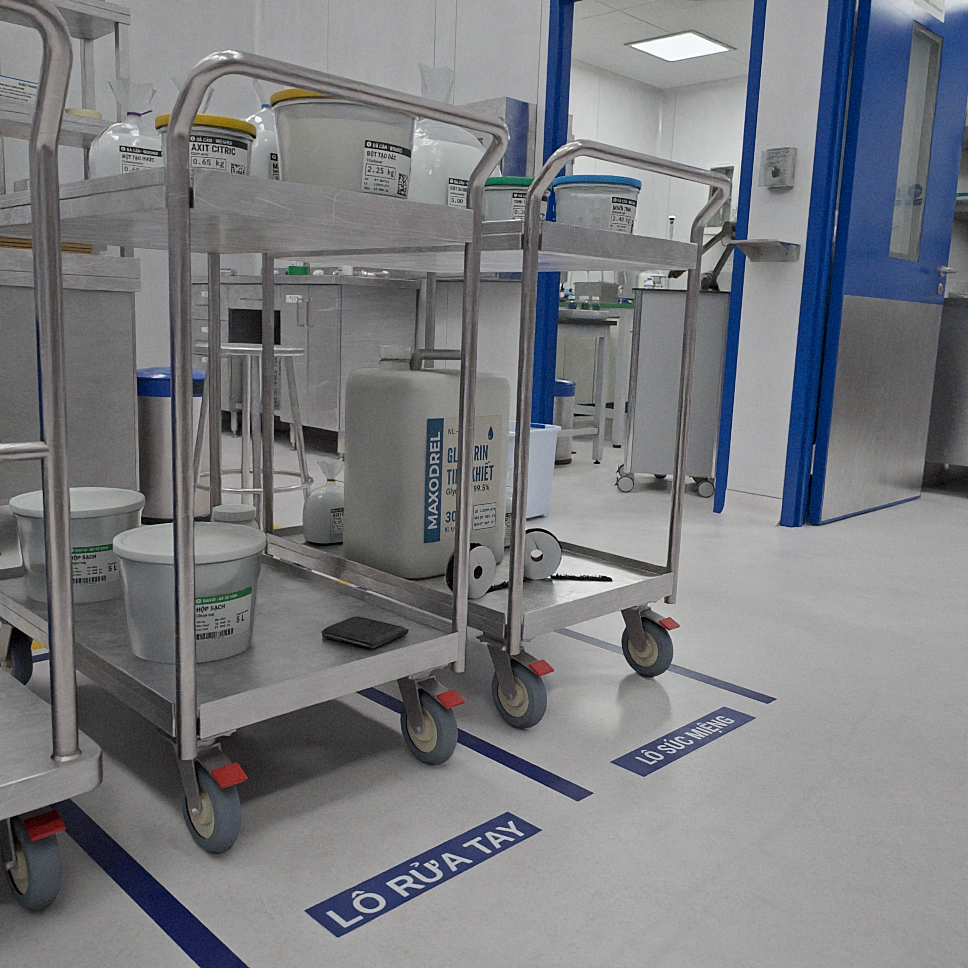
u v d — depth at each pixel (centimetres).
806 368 343.3
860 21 329.3
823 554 312.6
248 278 501.3
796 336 345.1
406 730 156.2
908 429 404.8
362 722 169.7
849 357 354.2
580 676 196.0
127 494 177.0
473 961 107.7
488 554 178.1
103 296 278.6
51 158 98.8
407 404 181.4
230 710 123.4
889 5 336.1
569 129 438.5
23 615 156.1
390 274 500.0
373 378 187.8
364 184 135.8
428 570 188.8
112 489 179.9
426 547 187.7
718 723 175.2
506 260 180.0
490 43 437.6
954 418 431.4
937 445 437.8
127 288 281.3
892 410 389.8
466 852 129.6
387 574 184.5
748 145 351.3
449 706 148.0
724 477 371.3
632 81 815.3
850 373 356.7
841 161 363.7
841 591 268.6
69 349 273.9
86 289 273.2
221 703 122.3
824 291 340.8
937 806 147.6
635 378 404.3
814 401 350.9
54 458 103.6
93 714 168.6
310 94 131.9
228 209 113.0
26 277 261.0
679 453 190.8
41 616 157.4
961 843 137.1
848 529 354.2
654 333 400.6
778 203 345.3
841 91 328.3
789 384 348.7
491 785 148.6
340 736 163.8
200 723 120.6
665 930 114.6
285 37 549.9
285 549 209.7
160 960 105.9
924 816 144.4
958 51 384.5
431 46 465.3
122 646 145.0
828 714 181.5
